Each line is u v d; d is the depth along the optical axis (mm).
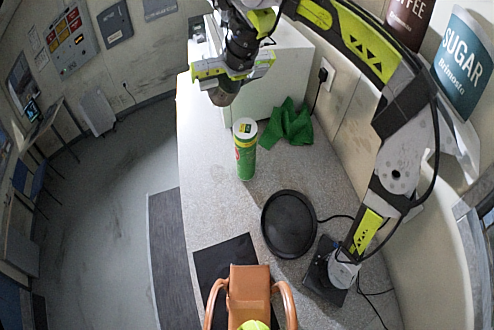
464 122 100
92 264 1077
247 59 277
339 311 367
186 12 1533
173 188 1546
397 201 143
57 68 935
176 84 2139
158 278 1143
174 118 2003
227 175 576
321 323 356
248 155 471
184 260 1239
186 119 703
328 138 663
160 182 1572
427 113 83
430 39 170
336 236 477
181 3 1434
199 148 629
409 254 319
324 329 347
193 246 460
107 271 1085
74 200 1373
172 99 2190
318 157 620
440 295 181
